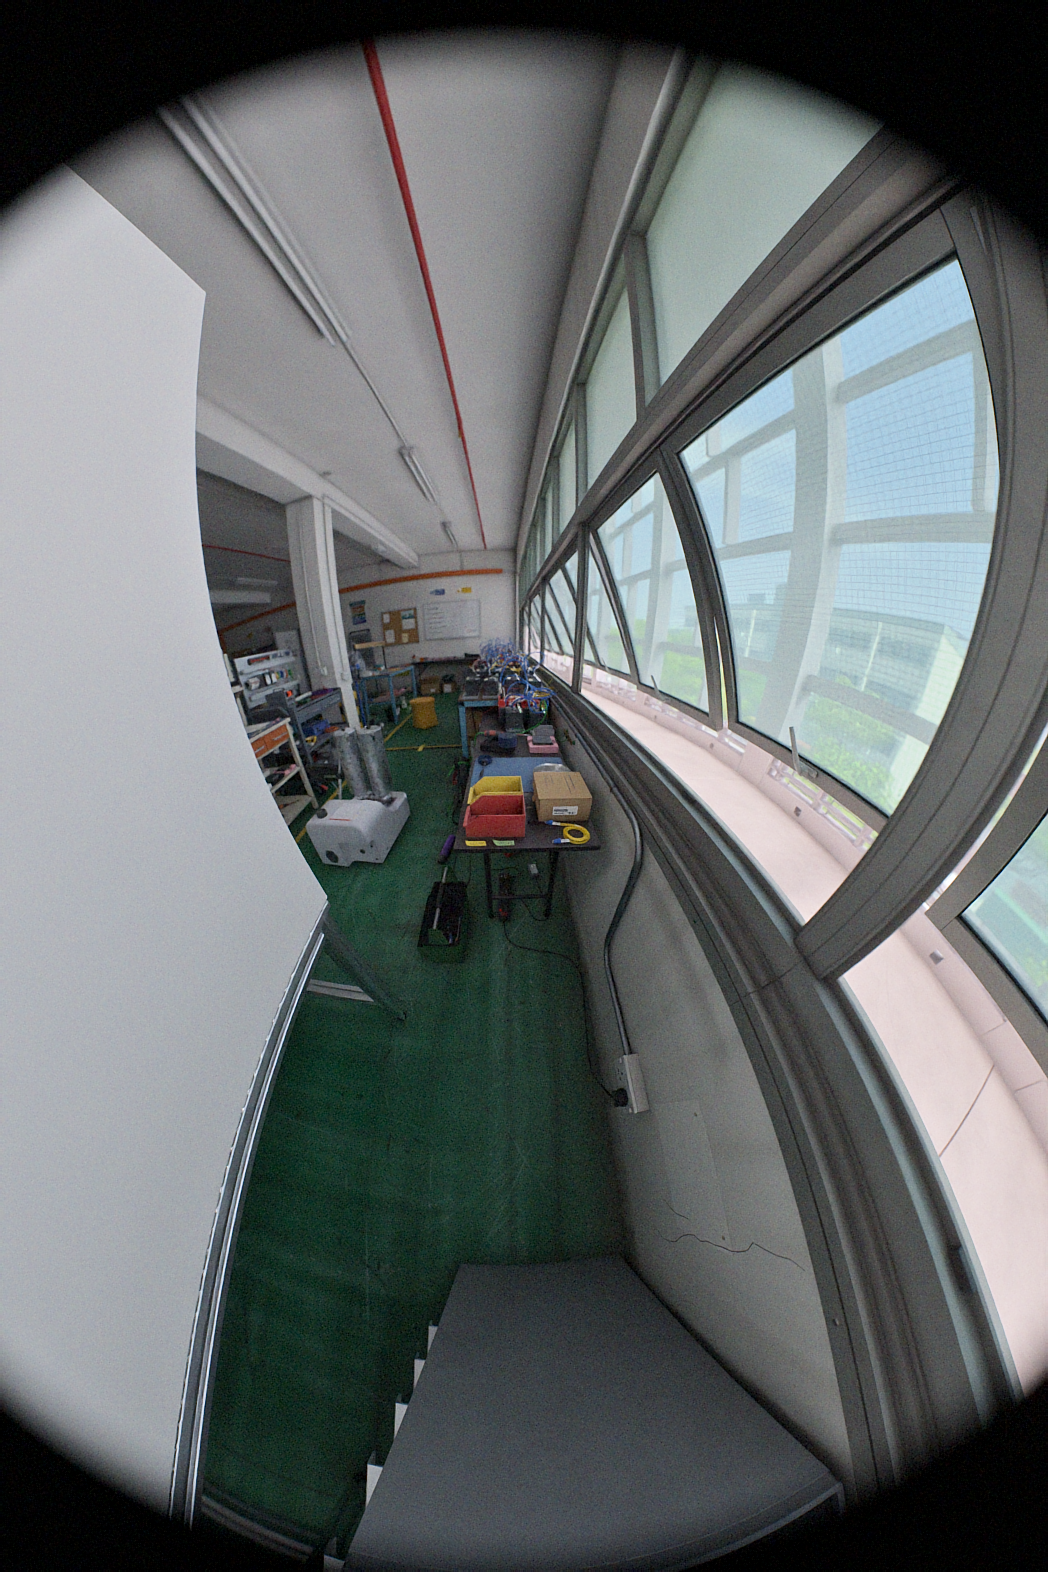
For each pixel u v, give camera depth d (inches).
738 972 11.15
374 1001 30.67
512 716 59.27
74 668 2.94
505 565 190.66
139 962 5.36
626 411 26.11
